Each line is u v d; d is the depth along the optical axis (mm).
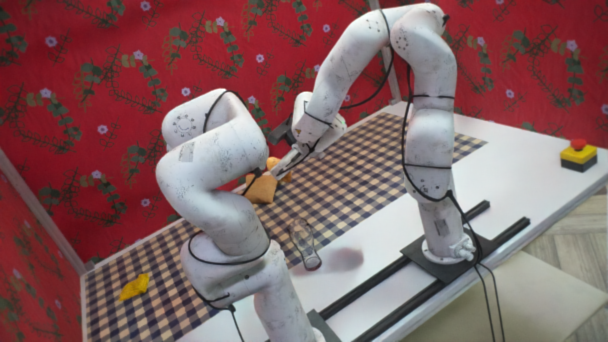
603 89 1244
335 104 1028
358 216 1432
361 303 1109
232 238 696
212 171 648
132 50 1559
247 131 656
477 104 1706
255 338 1121
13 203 1393
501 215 1223
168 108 1672
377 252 1254
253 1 1706
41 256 1380
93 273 1657
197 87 1700
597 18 1166
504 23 1423
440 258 1105
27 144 1492
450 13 1602
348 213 1465
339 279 1209
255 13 1723
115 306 1431
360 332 1033
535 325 1567
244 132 655
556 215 1179
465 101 1756
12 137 1467
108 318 1387
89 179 1614
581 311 1557
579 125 1366
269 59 1802
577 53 1260
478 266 1092
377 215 1406
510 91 1536
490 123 1682
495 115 1652
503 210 1238
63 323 1259
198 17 1630
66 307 1352
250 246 739
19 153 1489
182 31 1618
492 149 1523
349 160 1784
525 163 1394
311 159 1903
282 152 1951
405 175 932
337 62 973
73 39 1468
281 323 902
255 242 745
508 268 1824
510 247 1123
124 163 1655
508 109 1583
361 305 1103
